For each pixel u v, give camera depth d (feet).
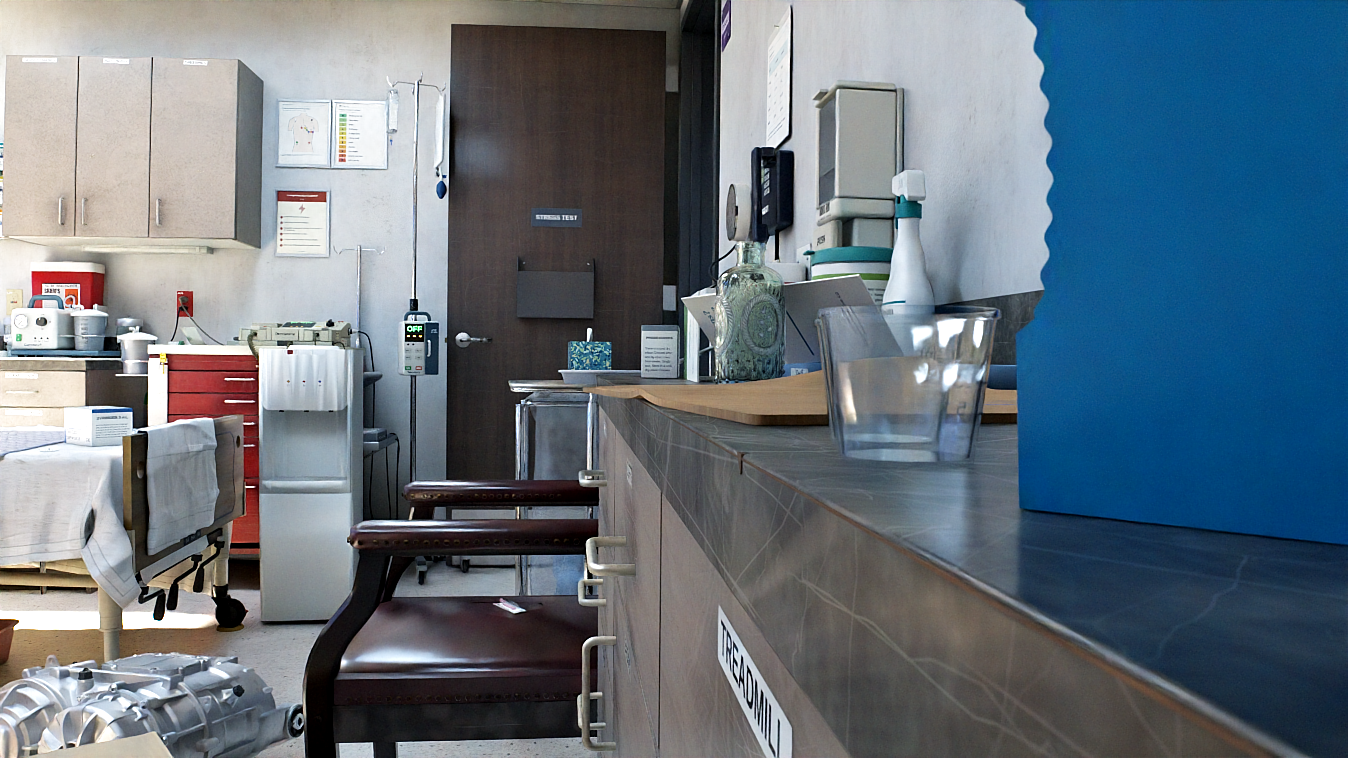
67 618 10.338
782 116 7.137
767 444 0.849
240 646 9.544
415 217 12.856
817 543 0.532
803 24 6.630
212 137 12.340
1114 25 0.426
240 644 9.611
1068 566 0.346
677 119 14.173
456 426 13.330
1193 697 0.210
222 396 11.700
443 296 13.813
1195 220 0.411
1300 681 0.216
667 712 1.417
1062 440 0.463
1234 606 0.286
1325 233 0.377
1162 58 0.413
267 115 13.452
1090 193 0.442
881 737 0.419
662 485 1.390
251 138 12.972
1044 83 0.452
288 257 13.533
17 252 13.065
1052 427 0.466
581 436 13.484
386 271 13.706
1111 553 0.369
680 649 1.264
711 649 0.996
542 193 13.365
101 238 12.279
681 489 1.161
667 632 1.426
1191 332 0.417
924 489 0.557
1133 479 0.441
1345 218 0.371
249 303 13.480
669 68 13.631
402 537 4.889
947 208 4.086
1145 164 0.423
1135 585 0.315
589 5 13.978
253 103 13.016
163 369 11.571
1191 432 0.421
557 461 13.462
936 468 0.665
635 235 13.490
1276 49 0.382
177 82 12.267
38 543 7.135
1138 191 0.427
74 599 11.158
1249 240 0.397
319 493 10.408
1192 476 0.422
